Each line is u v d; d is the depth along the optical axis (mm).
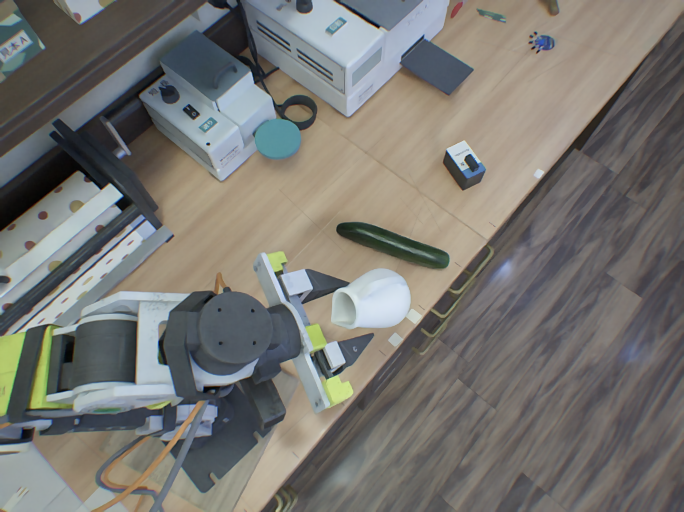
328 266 886
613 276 1775
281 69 1035
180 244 906
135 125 969
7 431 495
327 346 499
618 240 1826
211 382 411
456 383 1642
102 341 409
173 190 948
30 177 862
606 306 1734
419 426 1594
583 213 1869
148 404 422
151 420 598
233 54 1055
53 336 437
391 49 952
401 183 948
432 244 900
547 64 1050
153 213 868
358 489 1528
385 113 1009
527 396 1624
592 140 1989
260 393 517
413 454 1563
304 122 976
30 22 638
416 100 1020
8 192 848
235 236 911
